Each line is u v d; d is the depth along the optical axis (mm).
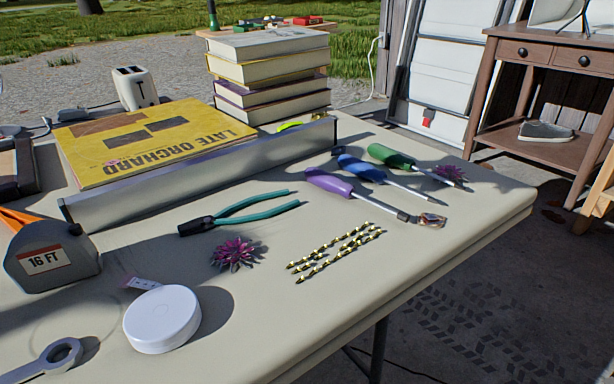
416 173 582
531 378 1050
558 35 1499
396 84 2584
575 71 1501
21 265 367
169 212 515
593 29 1561
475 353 1124
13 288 401
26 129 1714
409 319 1240
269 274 404
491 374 1065
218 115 773
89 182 545
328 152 659
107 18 9472
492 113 2431
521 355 1112
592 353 1109
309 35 761
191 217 503
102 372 312
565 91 2037
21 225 477
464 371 1076
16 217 503
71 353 319
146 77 1773
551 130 1871
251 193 550
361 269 405
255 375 309
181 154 616
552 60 1554
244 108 754
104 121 769
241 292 383
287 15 8643
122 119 775
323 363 1115
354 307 363
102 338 341
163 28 7508
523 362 1093
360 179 573
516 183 545
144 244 457
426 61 2392
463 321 1224
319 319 350
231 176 574
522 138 1924
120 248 452
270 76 746
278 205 520
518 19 1908
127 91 1754
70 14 11531
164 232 476
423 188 543
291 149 624
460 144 2323
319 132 645
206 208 520
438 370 1082
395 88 2598
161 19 8938
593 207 1481
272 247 442
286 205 503
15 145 690
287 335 336
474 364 1094
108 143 668
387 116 2740
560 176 1996
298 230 469
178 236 468
